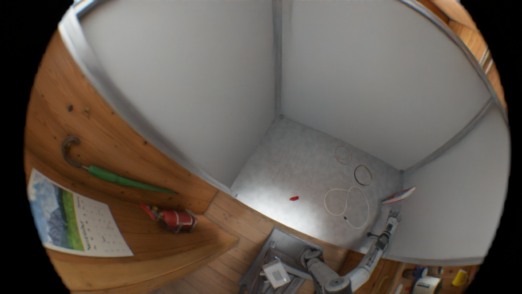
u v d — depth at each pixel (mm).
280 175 803
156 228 515
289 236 1134
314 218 674
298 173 802
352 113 663
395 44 260
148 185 607
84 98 169
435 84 232
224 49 316
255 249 1224
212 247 732
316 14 341
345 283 274
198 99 330
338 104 670
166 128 272
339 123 777
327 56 483
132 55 123
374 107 548
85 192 207
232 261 1158
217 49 296
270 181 790
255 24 355
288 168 820
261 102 696
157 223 569
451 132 269
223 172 631
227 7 227
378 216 624
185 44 209
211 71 321
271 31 455
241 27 315
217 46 289
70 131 136
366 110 592
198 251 575
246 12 289
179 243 548
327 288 290
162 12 117
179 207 982
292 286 779
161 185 742
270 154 870
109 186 372
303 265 687
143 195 608
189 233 751
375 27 261
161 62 186
